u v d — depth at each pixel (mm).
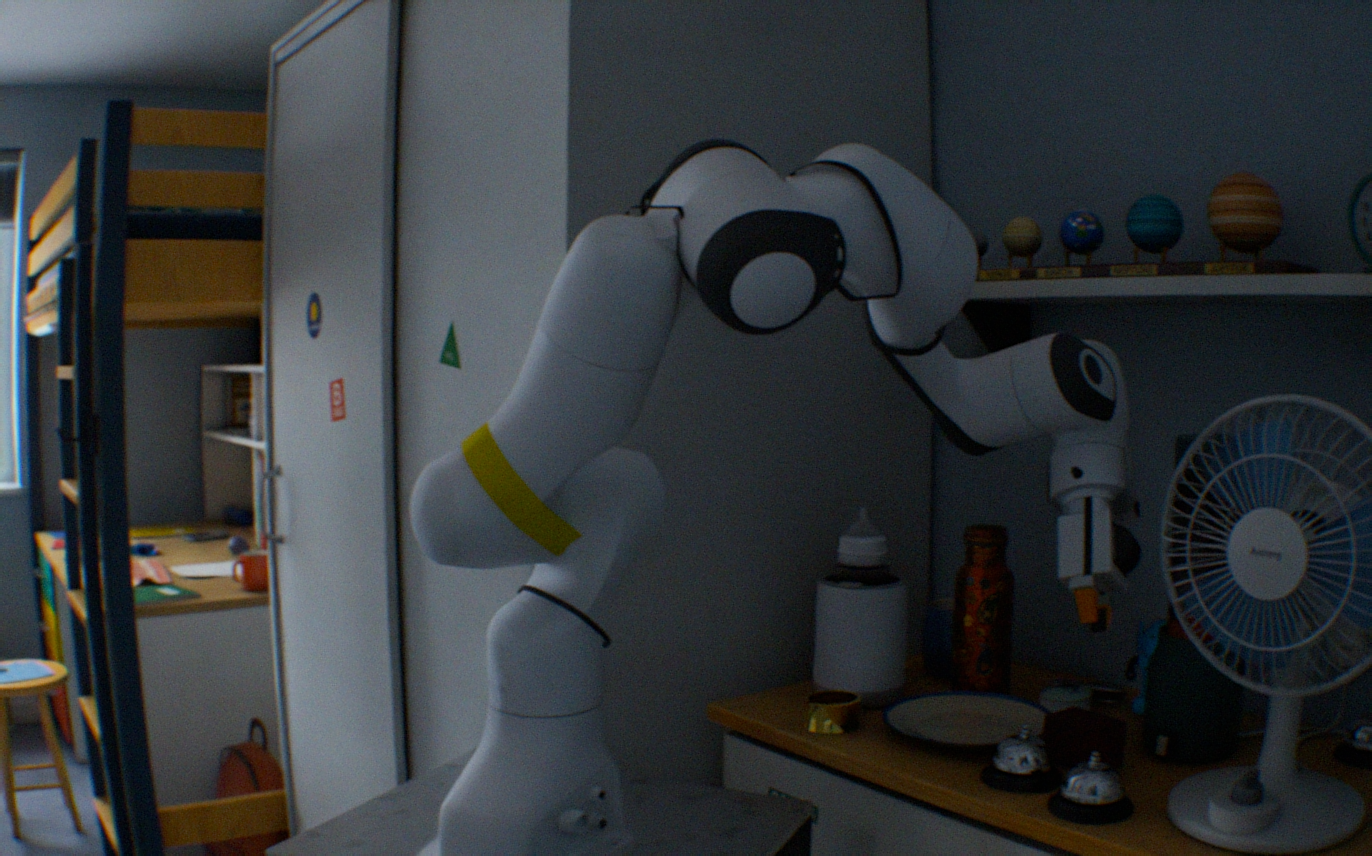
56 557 3252
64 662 3423
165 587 2854
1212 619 945
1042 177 1531
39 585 3745
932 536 1729
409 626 1812
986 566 1381
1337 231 1183
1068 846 983
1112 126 1431
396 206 1786
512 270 1488
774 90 1476
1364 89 1124
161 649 2674
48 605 3549
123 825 2217
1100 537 1107
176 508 4152
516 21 1462
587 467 1082
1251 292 1122
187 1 2992
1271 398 927
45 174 3740
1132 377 1436
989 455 1635
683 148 1395
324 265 1986
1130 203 1420
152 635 2659
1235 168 1289
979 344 1640
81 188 2432
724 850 1084
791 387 1523
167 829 2237
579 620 1070
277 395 2233
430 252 1688
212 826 2300
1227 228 1180
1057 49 1489
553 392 976
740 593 1492
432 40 1671
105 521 2137
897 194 936
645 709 1413
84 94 3796
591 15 1304
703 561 1452
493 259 1529
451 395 1646
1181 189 1356
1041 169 1531
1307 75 1187
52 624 3478
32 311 3505
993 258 1610
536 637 1058
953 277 981
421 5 1704
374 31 1790
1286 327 1251
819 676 1402
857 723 1306
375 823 1129
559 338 956
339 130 1919
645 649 1407
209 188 2232
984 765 1167
